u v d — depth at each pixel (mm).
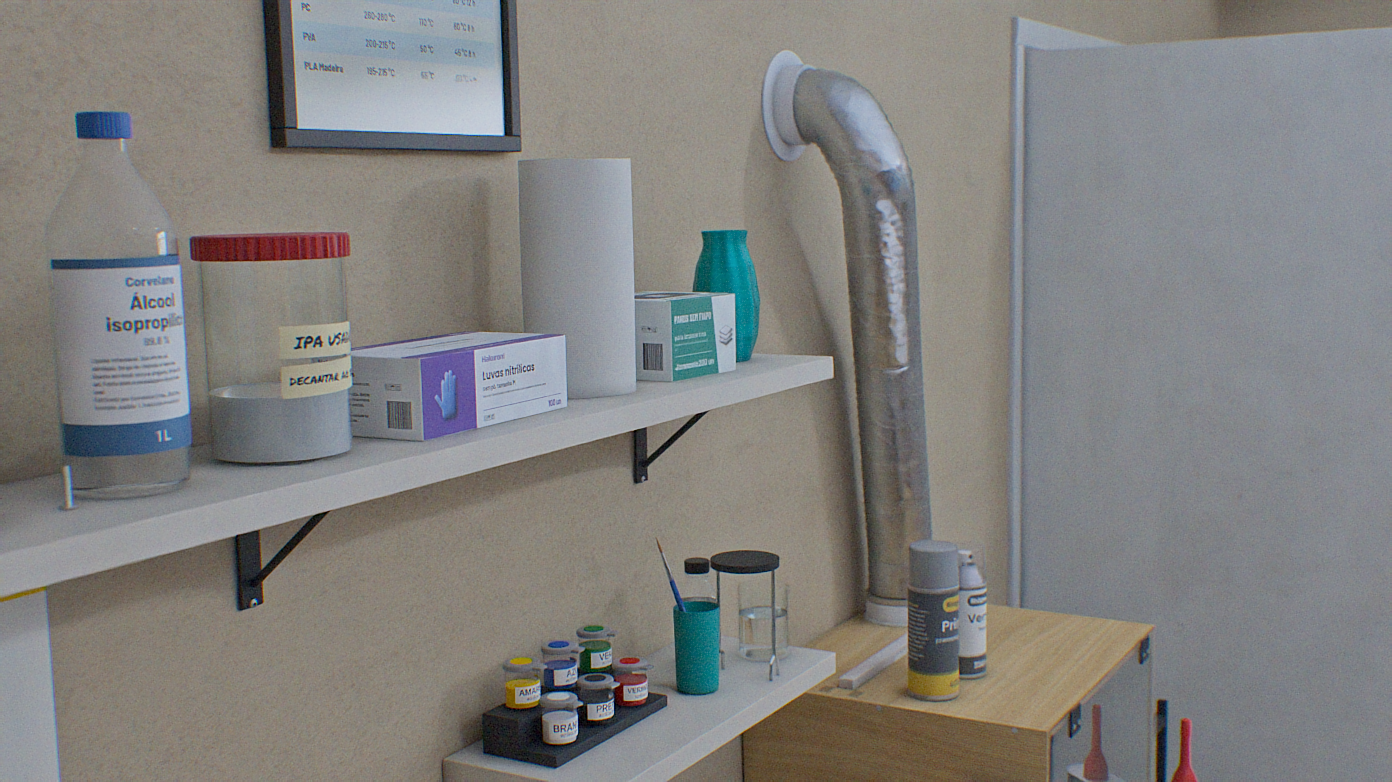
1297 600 2832
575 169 1477
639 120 1815
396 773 1498
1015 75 2912
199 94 1250
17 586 898
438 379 1274
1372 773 2804
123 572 1208
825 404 2290
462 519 1566
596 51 1731
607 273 1501
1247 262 2803
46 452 1143
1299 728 2858
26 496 1060
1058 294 2985
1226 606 2897
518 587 1654
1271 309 2793
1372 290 2705
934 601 1983
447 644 1556
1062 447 3018
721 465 2026
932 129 2597
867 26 2352
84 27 1154
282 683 1361
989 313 2883
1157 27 3823
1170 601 2949
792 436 2201
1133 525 2966
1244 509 2859
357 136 1383
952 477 2759
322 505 1109
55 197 1139
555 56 1665
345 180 1398
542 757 1528
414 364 1255
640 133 1818
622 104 1782
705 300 1657
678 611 1727
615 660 1673
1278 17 4367
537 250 1500
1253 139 2773
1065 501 3028
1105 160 2909
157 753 1246
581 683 1601
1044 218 2980
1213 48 2788
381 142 1410
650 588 1887
